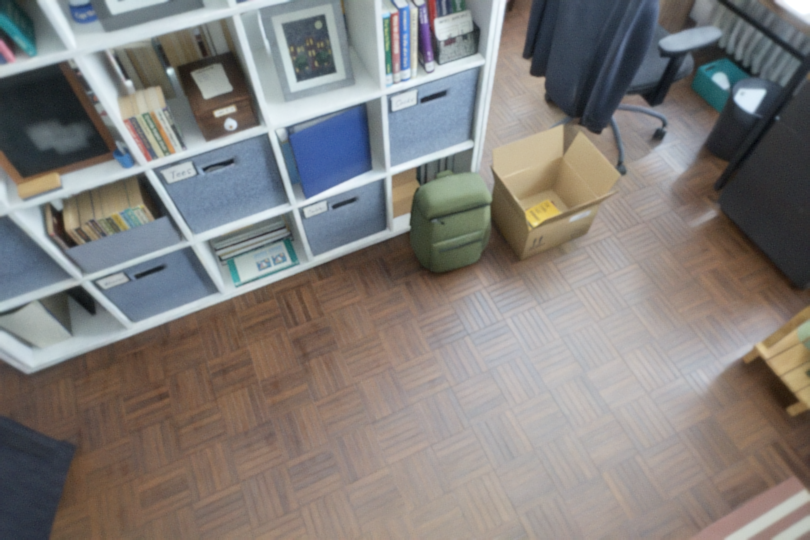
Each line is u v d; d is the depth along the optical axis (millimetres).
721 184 2243
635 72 1834
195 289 1946
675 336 1929
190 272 1858
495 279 2072
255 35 1639
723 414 1774
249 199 1703
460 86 1695
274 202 1763
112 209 1525
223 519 1633
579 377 1853
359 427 1775
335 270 2109
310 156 1656
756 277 2054
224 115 1414
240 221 1757
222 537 1606
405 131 1754
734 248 2128
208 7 1195
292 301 2038
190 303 1997
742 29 2630
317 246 2052
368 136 1729
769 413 1773
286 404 1822
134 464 1726
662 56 2085
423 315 1994
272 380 1869
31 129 1302
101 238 1562
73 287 1868
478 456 1717
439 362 1893
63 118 1314
